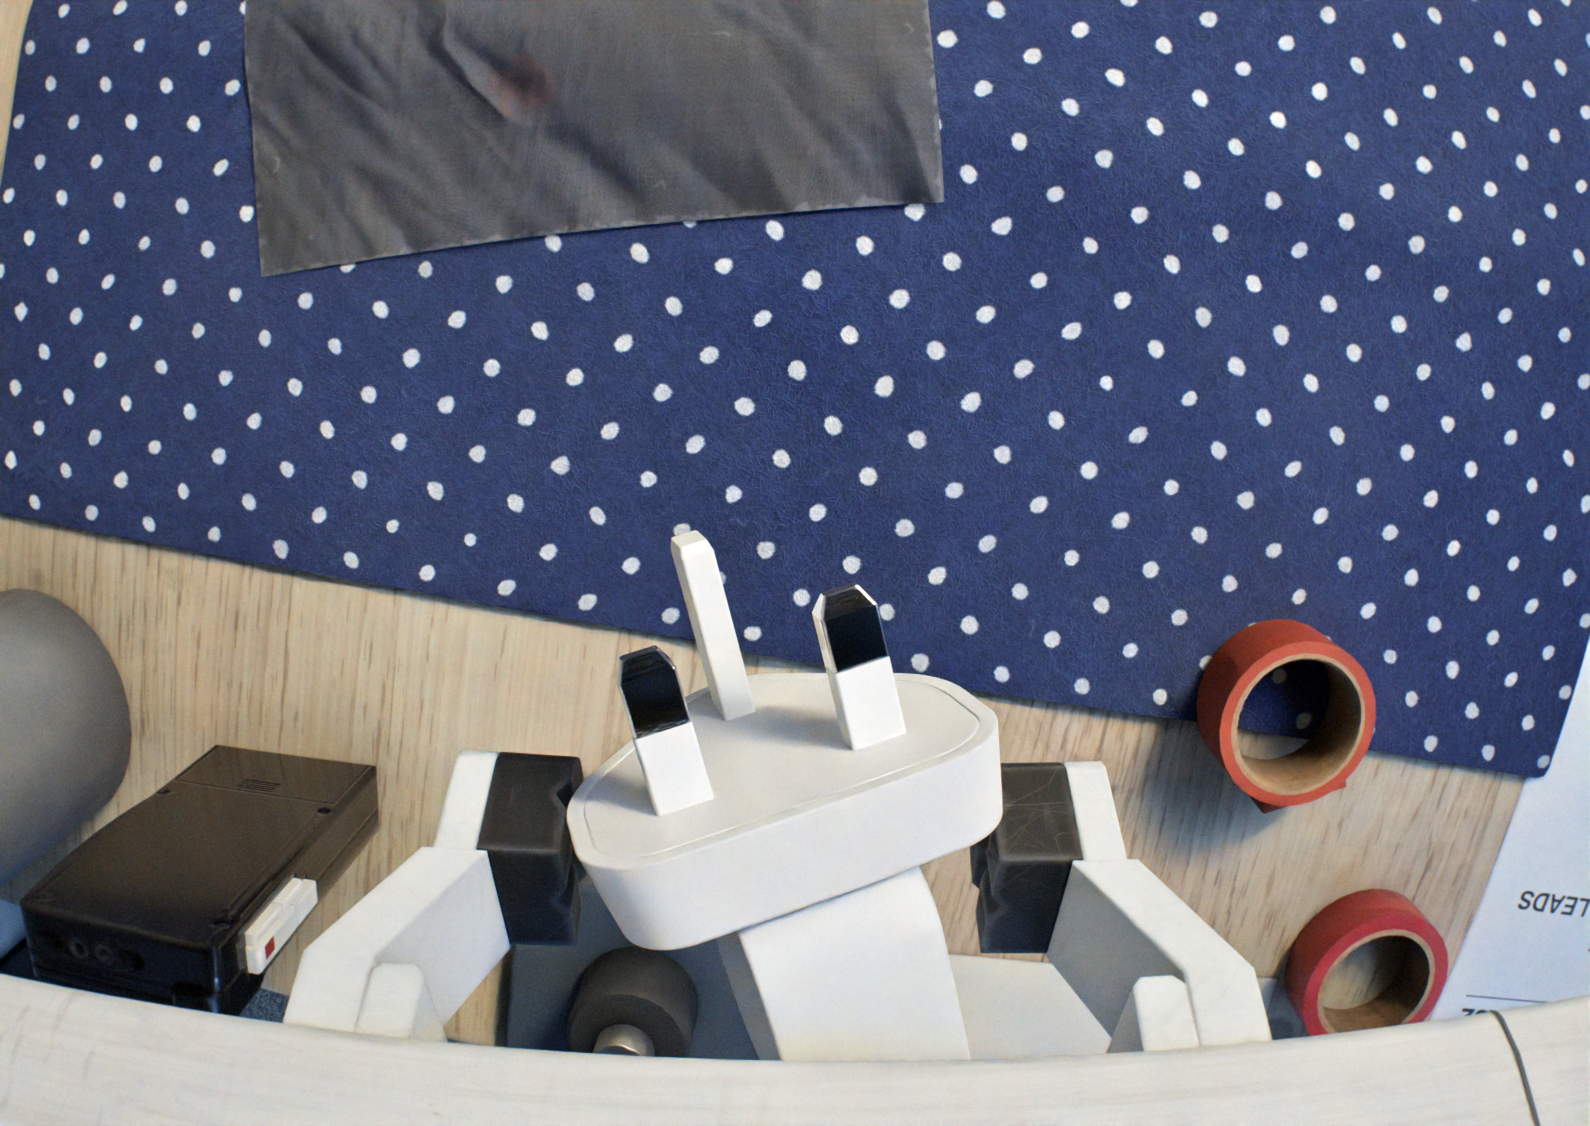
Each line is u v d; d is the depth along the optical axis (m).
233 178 0.322
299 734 0.359
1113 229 0.319
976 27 0.309
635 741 0.130
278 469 0.339
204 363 0.333
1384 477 0.333
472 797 0.140
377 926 0.123
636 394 0.333
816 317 0.326
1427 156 0.312
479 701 0.355
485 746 0.358
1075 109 0.311
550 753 0.358
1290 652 0.318
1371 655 0.343
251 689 0.356
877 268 0.324
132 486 0.341
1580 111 0.307
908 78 0.307
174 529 0.344
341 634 0.352
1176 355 0.327
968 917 0.366
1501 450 0.330
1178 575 0.339
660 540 0.341
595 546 0.342
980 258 0.323
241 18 0.308
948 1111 0.101
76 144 0.319
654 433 0.335
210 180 0.322
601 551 0.342
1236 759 0.325
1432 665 0.344
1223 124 0.311
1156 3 0.307
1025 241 0.321
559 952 0.360
